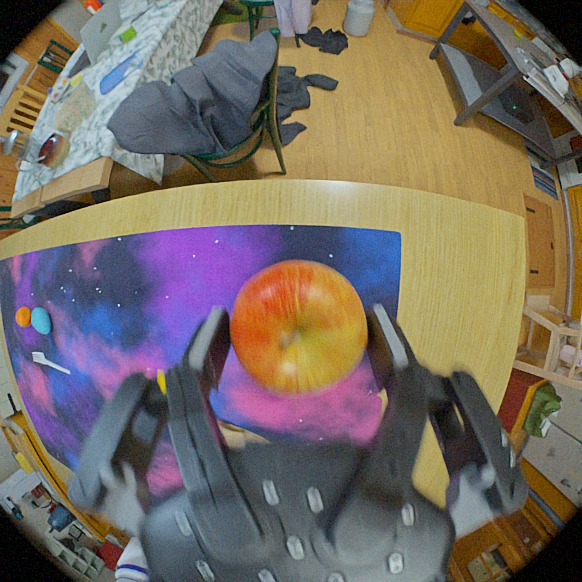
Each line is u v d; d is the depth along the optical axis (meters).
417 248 0.355
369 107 1.110
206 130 0.394
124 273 0.367
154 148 0.363
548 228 1.128
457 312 0.363
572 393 0.821
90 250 0.365
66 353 0.389
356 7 0.715
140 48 0.392
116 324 0.376
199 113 0.348
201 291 0.367
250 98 0.359
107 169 0.464
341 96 1.107
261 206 0.355
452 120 1.091
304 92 1.032
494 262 0.353
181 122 0.360
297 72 1.093
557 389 1.044
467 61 0.801
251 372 0.094
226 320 0.109
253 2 0.612
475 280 0.357
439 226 0.351
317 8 0.993
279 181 0.351
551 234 1.131
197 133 0.395
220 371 0.096
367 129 1.127
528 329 1.209
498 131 1.072
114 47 0.385
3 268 0.377
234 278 0.364
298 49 1.067
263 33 0.288
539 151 1.049
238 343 0.094
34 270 0.373
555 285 1.168
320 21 1.019
